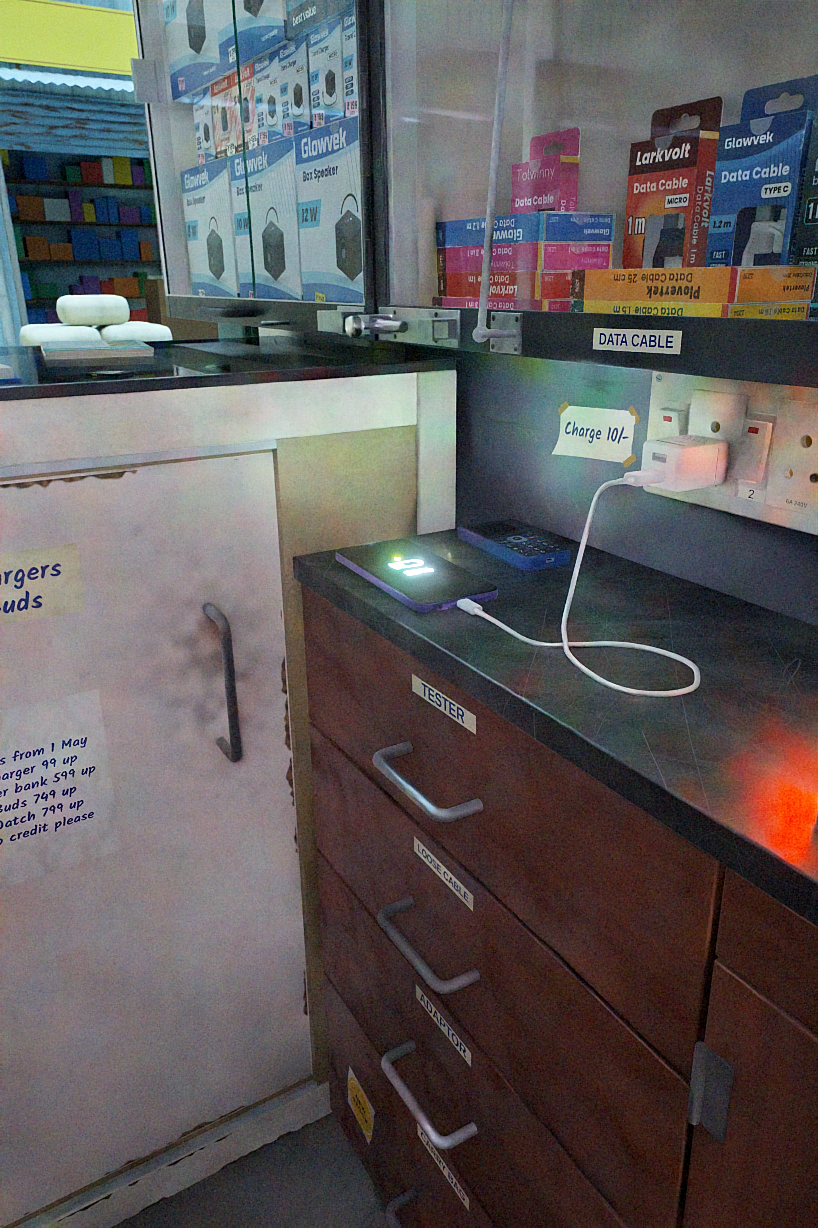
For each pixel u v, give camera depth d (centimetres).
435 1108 79.1
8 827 79.1
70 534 74.4
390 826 76.1
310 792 94.1
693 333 51.0
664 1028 49.4
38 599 74.5
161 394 73.8
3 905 81.2
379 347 105.4
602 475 81.6
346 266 91.4
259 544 83.4
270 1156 109.8
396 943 70.4
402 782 64.4
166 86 124.8
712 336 49.9
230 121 111.2
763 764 46.7
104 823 83.7
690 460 60.7
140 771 84.1
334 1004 98.0
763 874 40.2
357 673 76.0
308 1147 110.8
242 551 82.7
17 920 82.4
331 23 86.3
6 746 76.9
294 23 91.3
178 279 130.5
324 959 98.1
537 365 86.6
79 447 71.8
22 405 68.8
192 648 83.0
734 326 48.6
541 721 52.8
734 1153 46.5
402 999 81.0
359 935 87.4
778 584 67.3
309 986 102.7
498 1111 68.6
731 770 46.2
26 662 75.7
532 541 81.3
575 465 84.5
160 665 82.0
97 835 83.7
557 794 53.9
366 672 74.4
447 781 65.7
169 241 130.8
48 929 84.2
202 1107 100.4
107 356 91.8
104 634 78.4
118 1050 92.4
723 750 48.1
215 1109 101.5
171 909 90.5
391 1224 84.1
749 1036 43.8
